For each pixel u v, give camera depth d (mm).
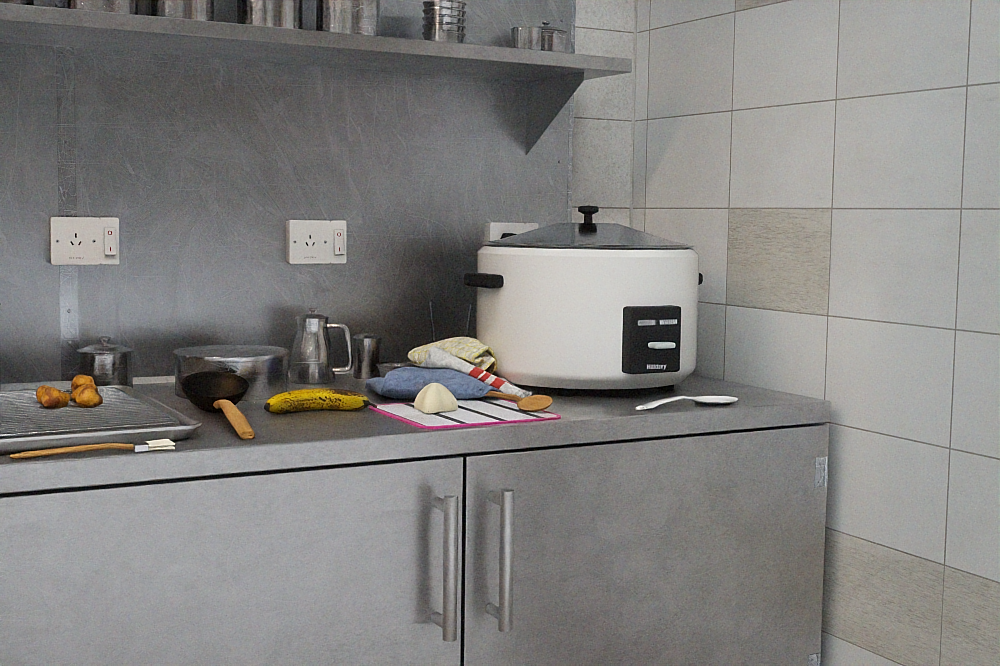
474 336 2713
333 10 2296
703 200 2645
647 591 2105
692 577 2149
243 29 2139
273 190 2470
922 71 2110
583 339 2216
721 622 2188
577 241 2250
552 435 1988
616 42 2823
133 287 2355
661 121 2769
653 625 2117
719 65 2585
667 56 2743
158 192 2363
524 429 1962
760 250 2488
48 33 2092
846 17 2262
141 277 2361
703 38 2629
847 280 2279
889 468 2202
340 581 1834
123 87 2316
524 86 2719
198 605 1734
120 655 1688
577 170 2803
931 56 2092
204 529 1729
